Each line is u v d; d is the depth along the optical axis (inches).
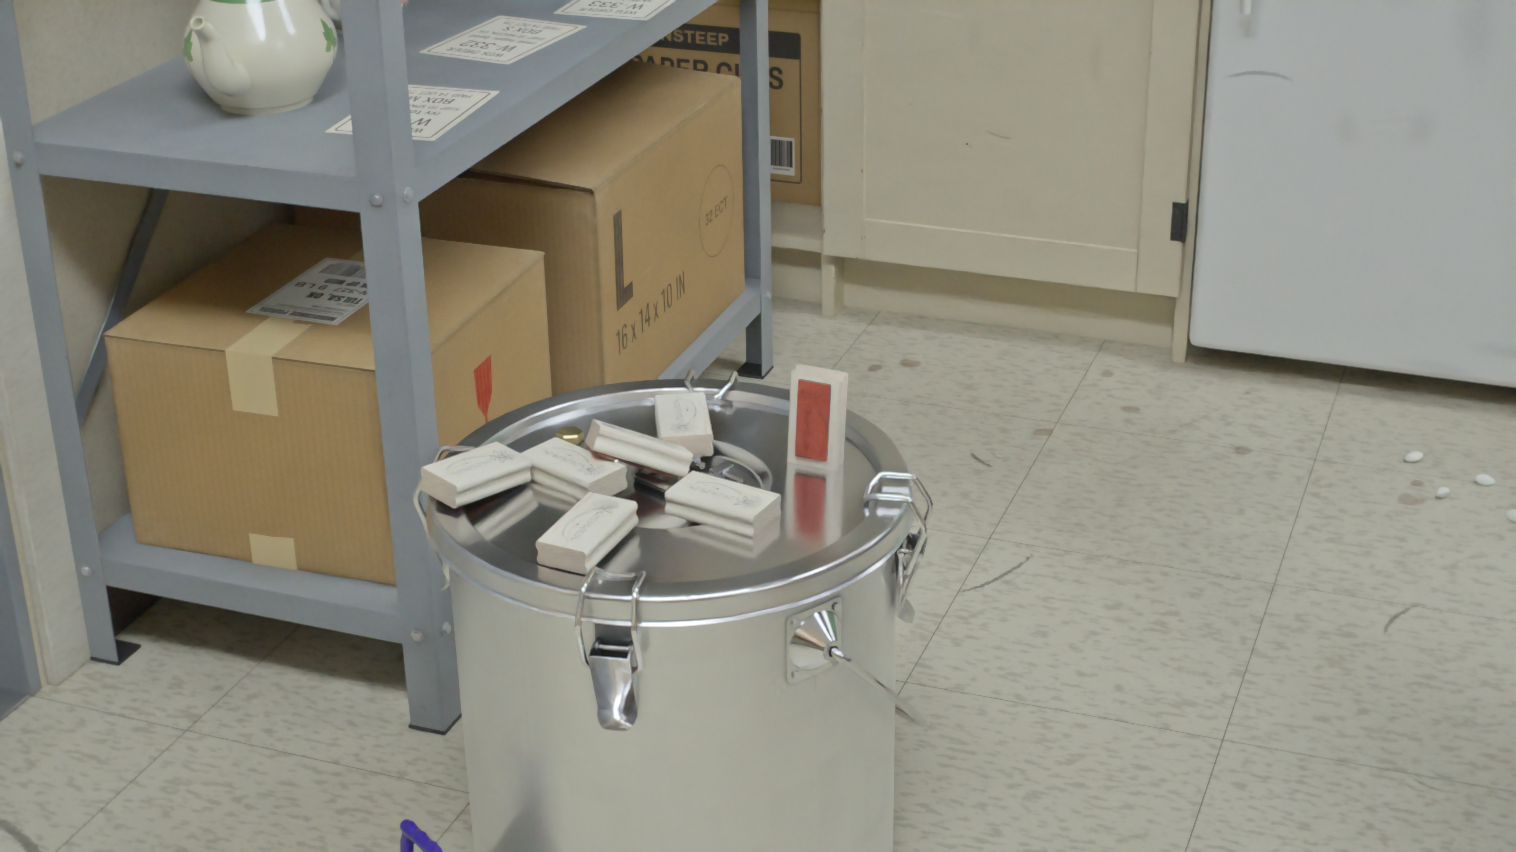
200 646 86.62
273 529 81.86
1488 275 100.76
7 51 75.00
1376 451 100.49
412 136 75.94
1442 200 100.10
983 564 91.62
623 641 61.66
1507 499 96.03
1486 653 84.59
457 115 78.00
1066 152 106.68
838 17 107.71
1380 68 98.66
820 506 65.66
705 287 101.47
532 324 87.36
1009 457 100.54
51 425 81.41
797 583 61.48
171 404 80.99
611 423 71.04
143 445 82.24
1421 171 99.90
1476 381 103.14
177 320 81.76
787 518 64.96
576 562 61.92
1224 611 87.84
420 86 81.28
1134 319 111.35
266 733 80.98
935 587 89.96
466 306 82.48
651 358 96.50
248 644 86.71
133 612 88.19
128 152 75.07
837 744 65.54
